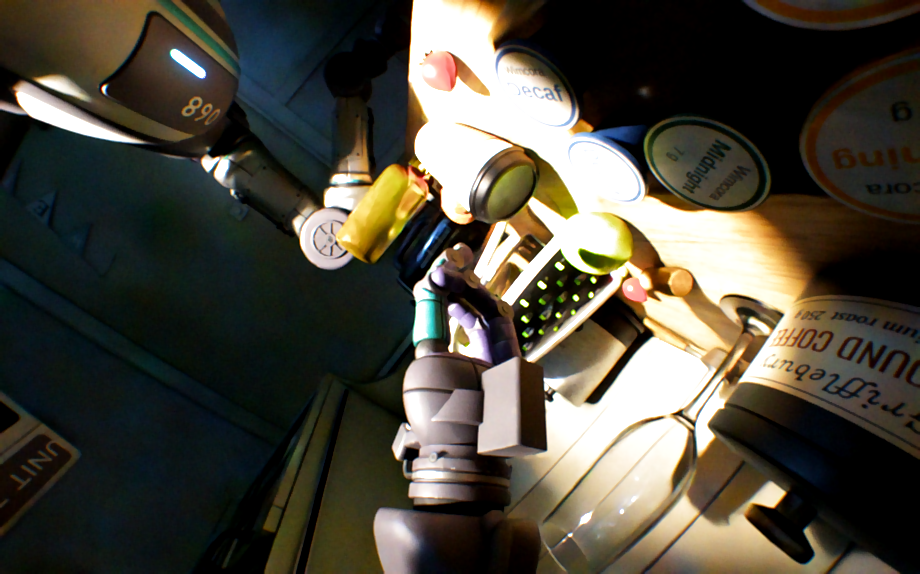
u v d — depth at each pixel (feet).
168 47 0.520
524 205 0.840
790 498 0.321
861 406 0.242
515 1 0.302
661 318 1.169
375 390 2.824
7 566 1.917
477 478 0.314
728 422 0.355
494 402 0.345
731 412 0.362
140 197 4.183
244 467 4.666
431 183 1.870
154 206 4.276
